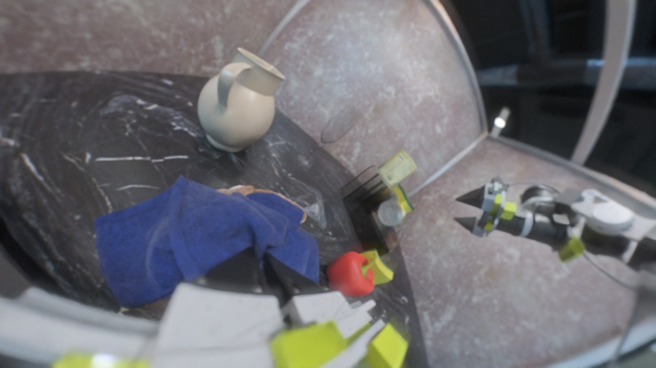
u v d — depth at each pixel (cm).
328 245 23.9
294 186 27.7
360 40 30.1
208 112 10.8
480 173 38.3
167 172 8.6
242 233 8.3
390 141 54.0
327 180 41.1
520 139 57.5
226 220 7.1
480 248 25.3
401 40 27.8
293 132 44.6
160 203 6.4
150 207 5.5
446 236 39.1
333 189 40.3
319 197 32.2
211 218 6.5
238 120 13.5
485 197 13.5
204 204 6.9
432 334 18.6
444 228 41.9
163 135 9.2
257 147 25.5
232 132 14.2
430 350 15.1
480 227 17.9
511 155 26.8
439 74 32.6
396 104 44.0
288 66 37.1
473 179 40.5
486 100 101.2
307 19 25.4
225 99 10.3
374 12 22.5
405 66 34.0
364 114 48.2
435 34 23.1
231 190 14.2
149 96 7.6
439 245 39.3
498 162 31.8
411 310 26.1
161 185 7.5
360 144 56.2
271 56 34.0
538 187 8.4
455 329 15.4
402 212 31.0
